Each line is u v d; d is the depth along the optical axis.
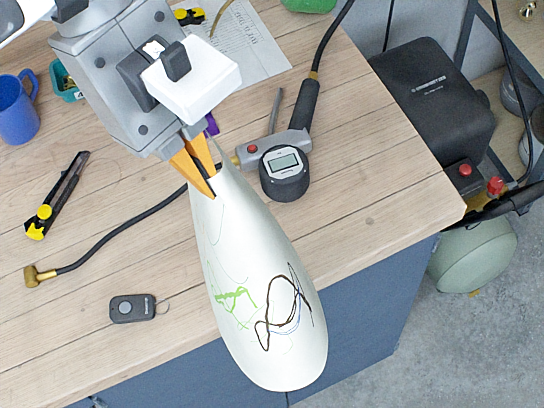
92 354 0.891
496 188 1.502
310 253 0.946
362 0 1.538
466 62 1.988
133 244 0.967
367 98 1.067
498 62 2.079
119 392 0.997
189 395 1.173
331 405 1.715
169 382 1.061
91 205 1.001
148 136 0.393
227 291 0.526
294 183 0.938
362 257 0.939
